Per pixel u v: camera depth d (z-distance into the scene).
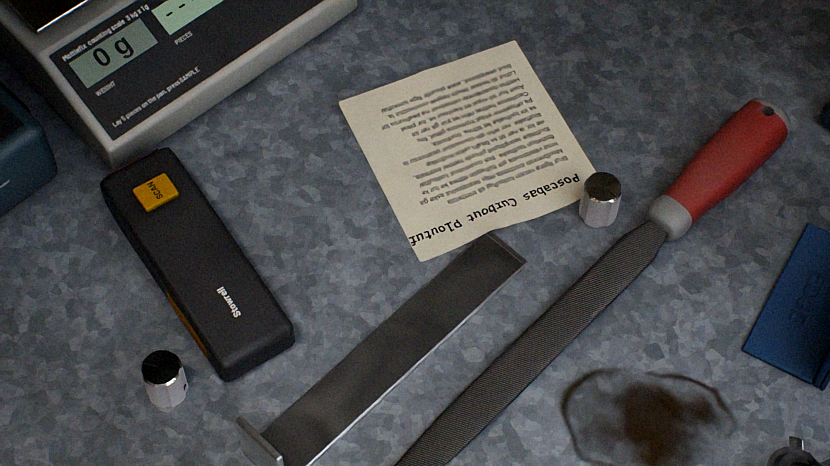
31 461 0.741
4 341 0.776
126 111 0.812
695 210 0.798
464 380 0.766
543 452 0.745
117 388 0.762
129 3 0.825
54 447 0.745
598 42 0.882
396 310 0.787
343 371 0.764
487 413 0.749
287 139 0.844
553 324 0.772
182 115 0.830
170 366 0.740
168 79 0.822
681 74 0.870
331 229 0.813
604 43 0.881
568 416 0.756
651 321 0.784
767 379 0.767
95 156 0.837
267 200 0.822
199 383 0.764
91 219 0.815
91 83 0.809
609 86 0.865
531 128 0.848
